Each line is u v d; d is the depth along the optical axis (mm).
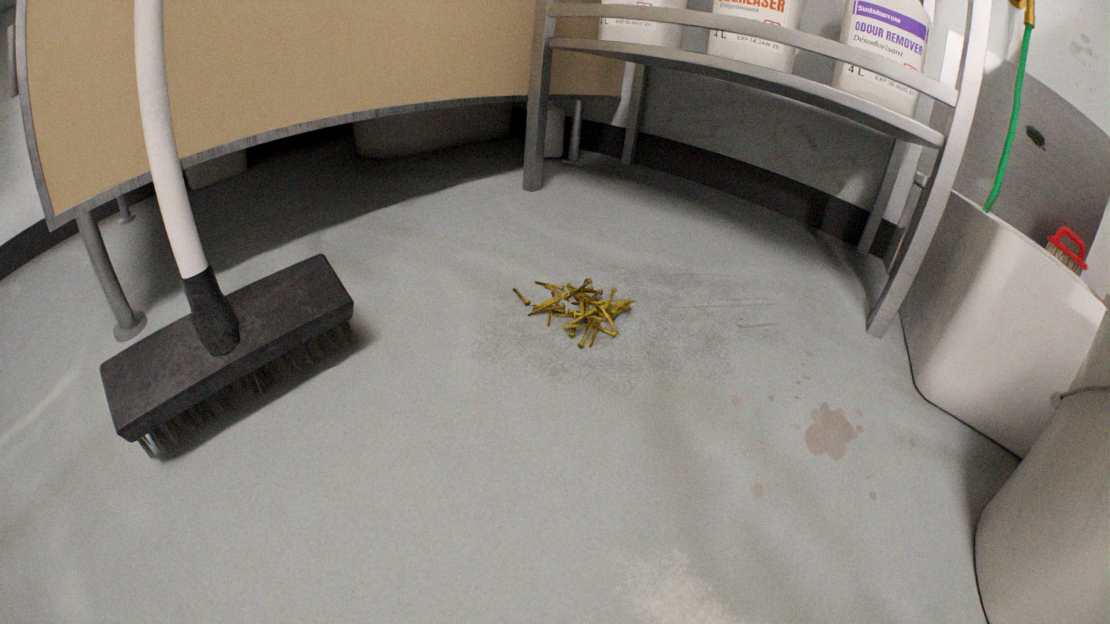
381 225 619
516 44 674
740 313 489
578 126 965
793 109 773
